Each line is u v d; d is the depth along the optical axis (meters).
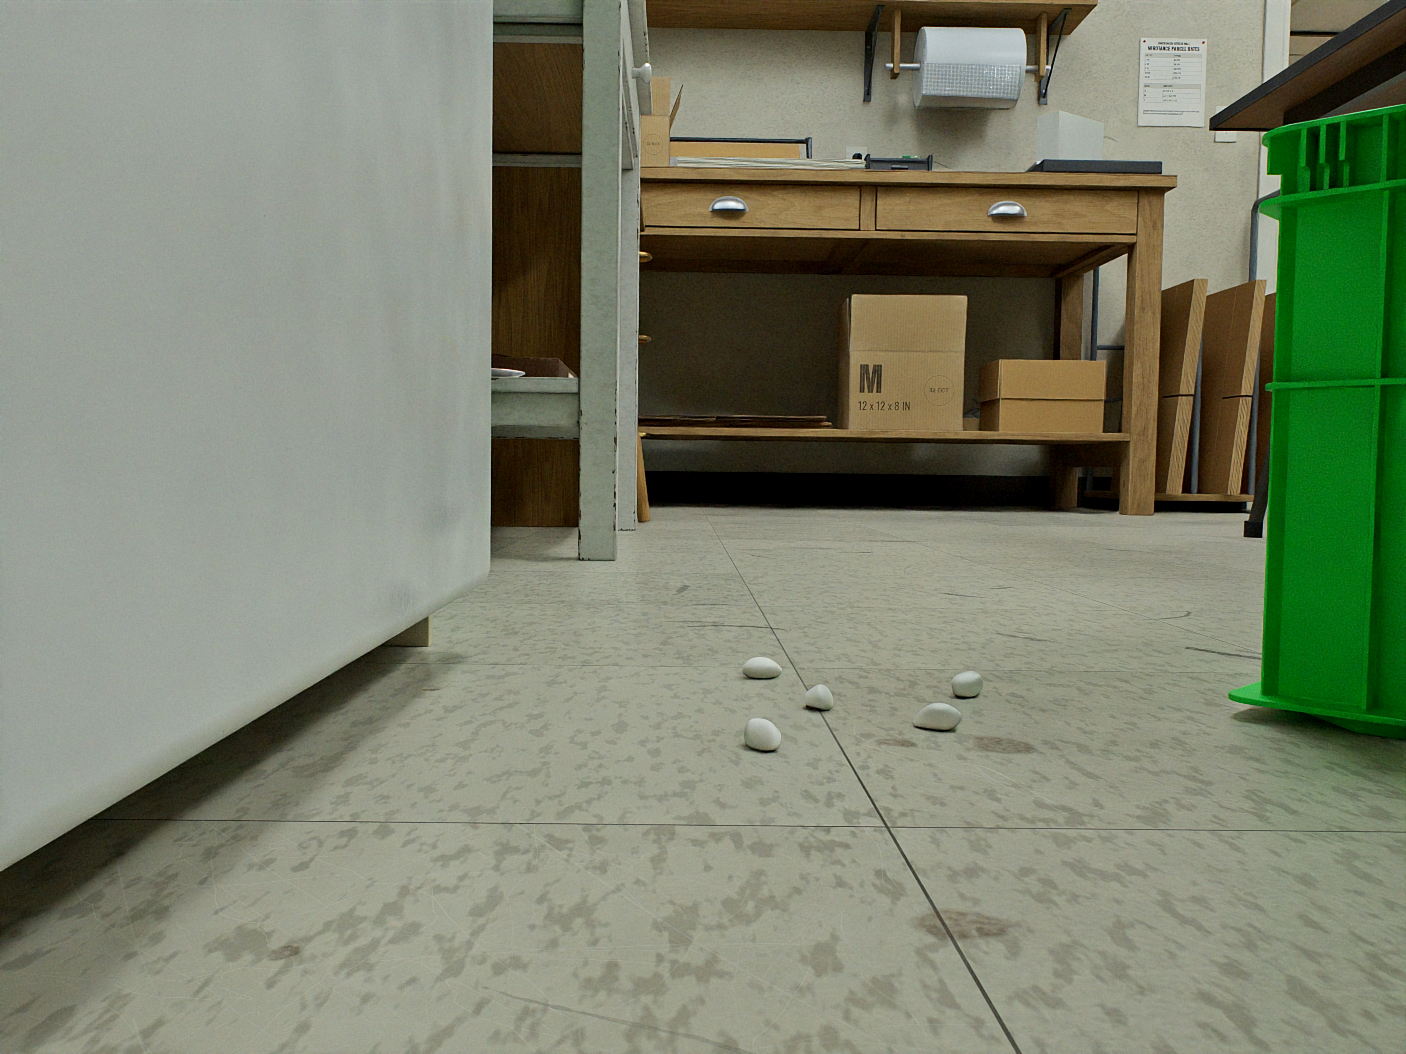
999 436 3.240
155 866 0.337
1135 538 2.103
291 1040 0.237
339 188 0.398
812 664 0.701
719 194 3.194
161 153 0.261
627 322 2.109
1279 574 0.560
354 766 0.452
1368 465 0.534
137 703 0.253
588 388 1.433
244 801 0.403
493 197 2.185
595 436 1.436
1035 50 3.757
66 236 0.221
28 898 0.312
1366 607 0.527
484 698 0.586
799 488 3.957
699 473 3.951
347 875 0.332
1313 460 0.550
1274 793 0.431
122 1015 0.247
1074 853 0.360
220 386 0.296
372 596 0.448
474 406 0.667
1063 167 3.196
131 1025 0.242
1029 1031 0.245
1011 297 3.944
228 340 0.301
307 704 0.566
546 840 0.366
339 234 0.398
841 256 3.524
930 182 3.170
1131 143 3.921
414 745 0.486
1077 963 0.279
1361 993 0.265
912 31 3.873
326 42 0.381
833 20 3.788
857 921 0.304
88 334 0.230
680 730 0.521
